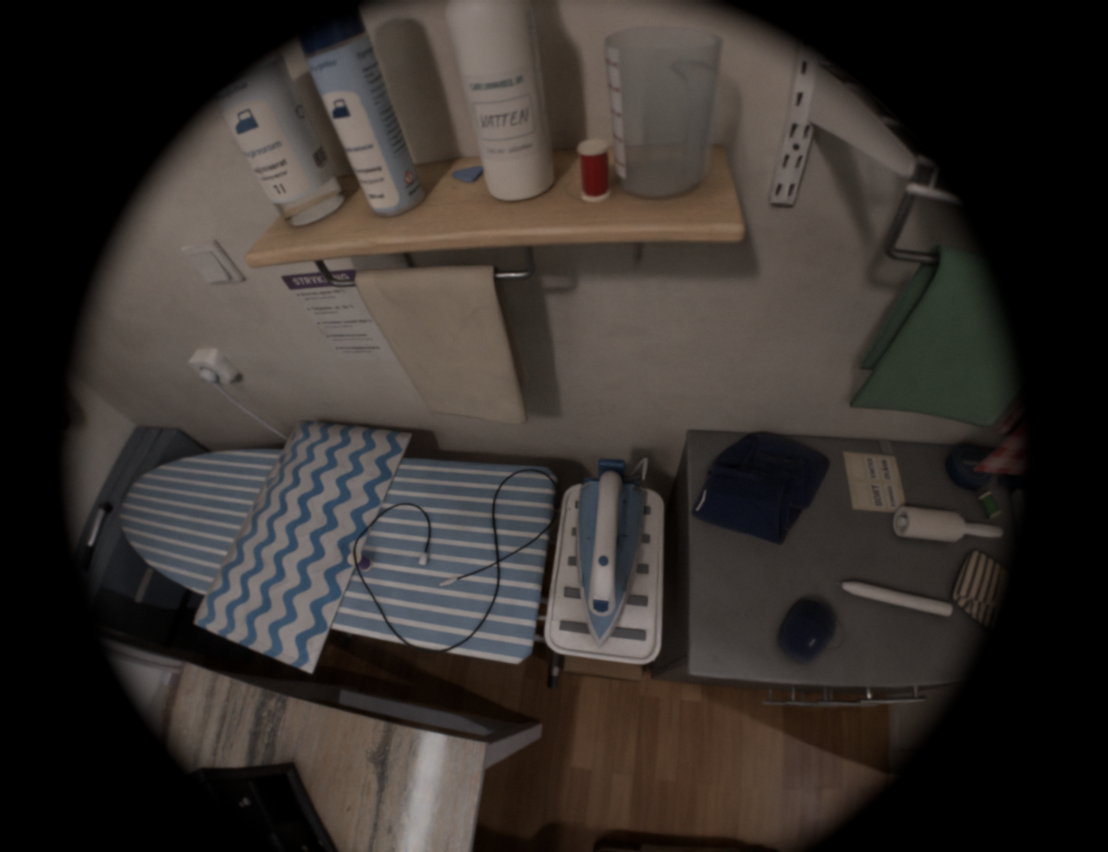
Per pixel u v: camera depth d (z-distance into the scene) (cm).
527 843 114.9
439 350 57.2
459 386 63.4
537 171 36.0
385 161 35.8
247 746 70.3
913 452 75.2
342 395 94.3
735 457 78.2
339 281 50.6
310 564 78.1
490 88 29.7
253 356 85.9
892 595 61.2
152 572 115.3
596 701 134.7
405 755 67.6
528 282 60.4
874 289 51.3
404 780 65.5
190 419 118.6
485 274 46.2
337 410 100.5
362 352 79.7
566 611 70.4
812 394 70.9
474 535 77.5
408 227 38.5
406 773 66.0
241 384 96.6
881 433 76.5
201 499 90.9
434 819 61.8
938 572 63.3
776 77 33.8
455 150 45.4
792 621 60.5
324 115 42.7
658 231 33.6
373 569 76.6
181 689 77.1
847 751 114.4
